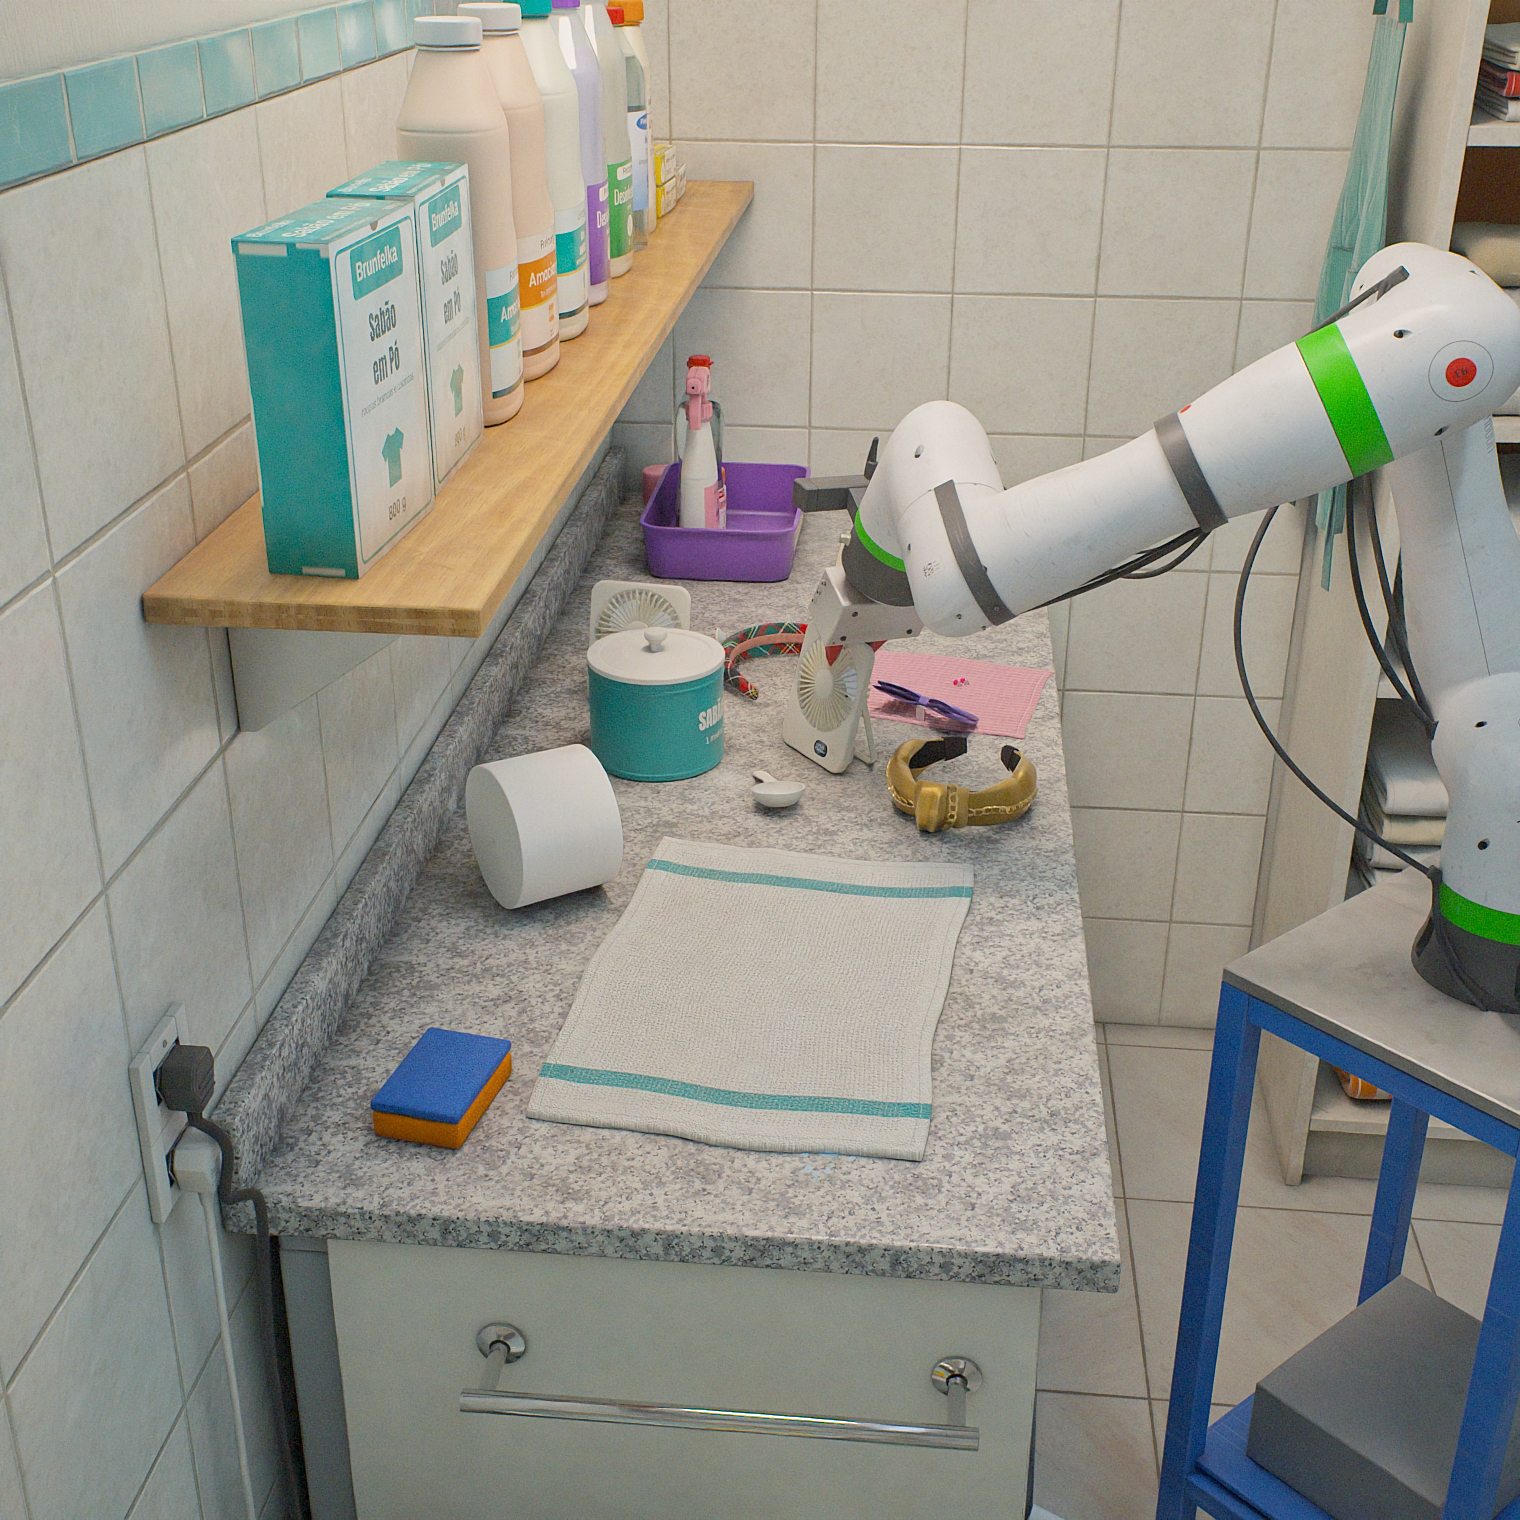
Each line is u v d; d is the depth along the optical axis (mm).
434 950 1661
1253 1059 1832
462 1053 1462
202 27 1253
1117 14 2535
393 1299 1390
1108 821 3039
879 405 2788
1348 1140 2806
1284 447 1556
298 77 1409
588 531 2561
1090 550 1629
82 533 1090
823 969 1628
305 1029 1463
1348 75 2540
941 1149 1410
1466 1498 1752
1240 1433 2078
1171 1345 2512
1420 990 1761
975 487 1693
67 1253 1116
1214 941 3112
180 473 1226
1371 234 2341
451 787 1880
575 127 1727
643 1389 1404
